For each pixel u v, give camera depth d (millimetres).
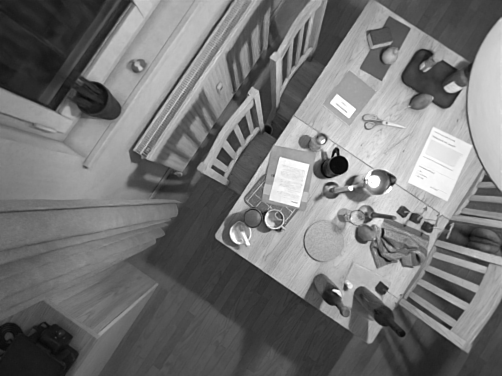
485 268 1009
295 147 1116
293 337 1809
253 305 1818
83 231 806
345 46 1132
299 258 1097
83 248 925
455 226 1835
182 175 1856
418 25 1892
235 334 1811
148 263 1832
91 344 1028
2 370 933
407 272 1094
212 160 974
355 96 1119
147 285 1597
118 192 1364
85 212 844
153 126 1202
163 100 1228
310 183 1110
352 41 1133
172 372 1803
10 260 606
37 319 1032
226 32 1198
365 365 1800
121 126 1060
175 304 1821
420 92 1113
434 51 1130
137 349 1809
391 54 1061
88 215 850
